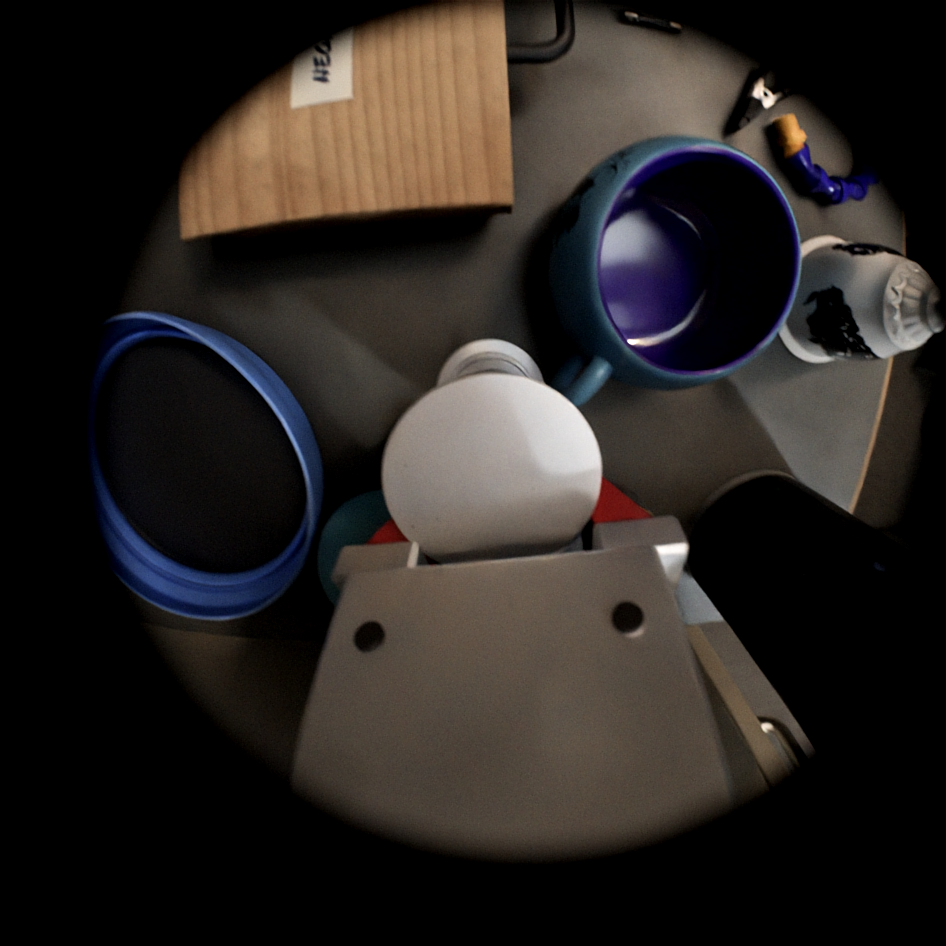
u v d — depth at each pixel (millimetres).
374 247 184
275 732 212
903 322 149
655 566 79
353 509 182
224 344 165
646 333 203
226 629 245
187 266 176
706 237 189
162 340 183
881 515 1425
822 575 158
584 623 71
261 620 245
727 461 238
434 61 125
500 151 138
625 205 182
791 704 152
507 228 187
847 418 238
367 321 194
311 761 54
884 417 1281
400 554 102
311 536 193
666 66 167
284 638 251
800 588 162
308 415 206
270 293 185
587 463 104
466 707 61
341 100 126
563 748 55
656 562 80
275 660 267
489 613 75
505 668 66
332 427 209
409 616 75
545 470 103
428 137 134
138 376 186
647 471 235
